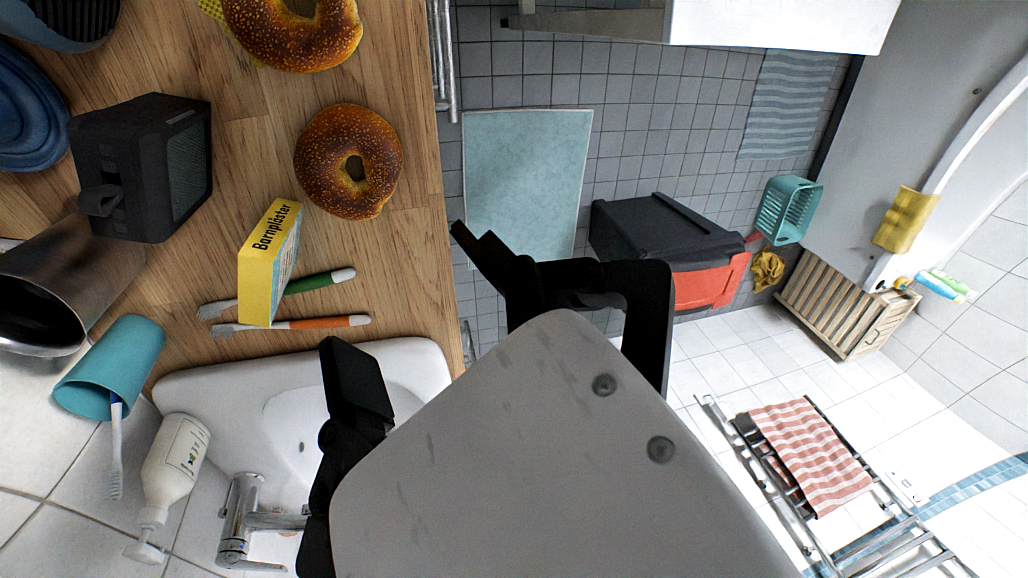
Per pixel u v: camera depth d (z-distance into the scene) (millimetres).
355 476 98
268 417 492
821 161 1523
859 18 372
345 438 117
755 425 1514
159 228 216
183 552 417
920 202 1086
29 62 200
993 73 868
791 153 1500
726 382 1717
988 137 1196
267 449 503
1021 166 1136
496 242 143
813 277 1859
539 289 114
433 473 84
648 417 71
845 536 1099
